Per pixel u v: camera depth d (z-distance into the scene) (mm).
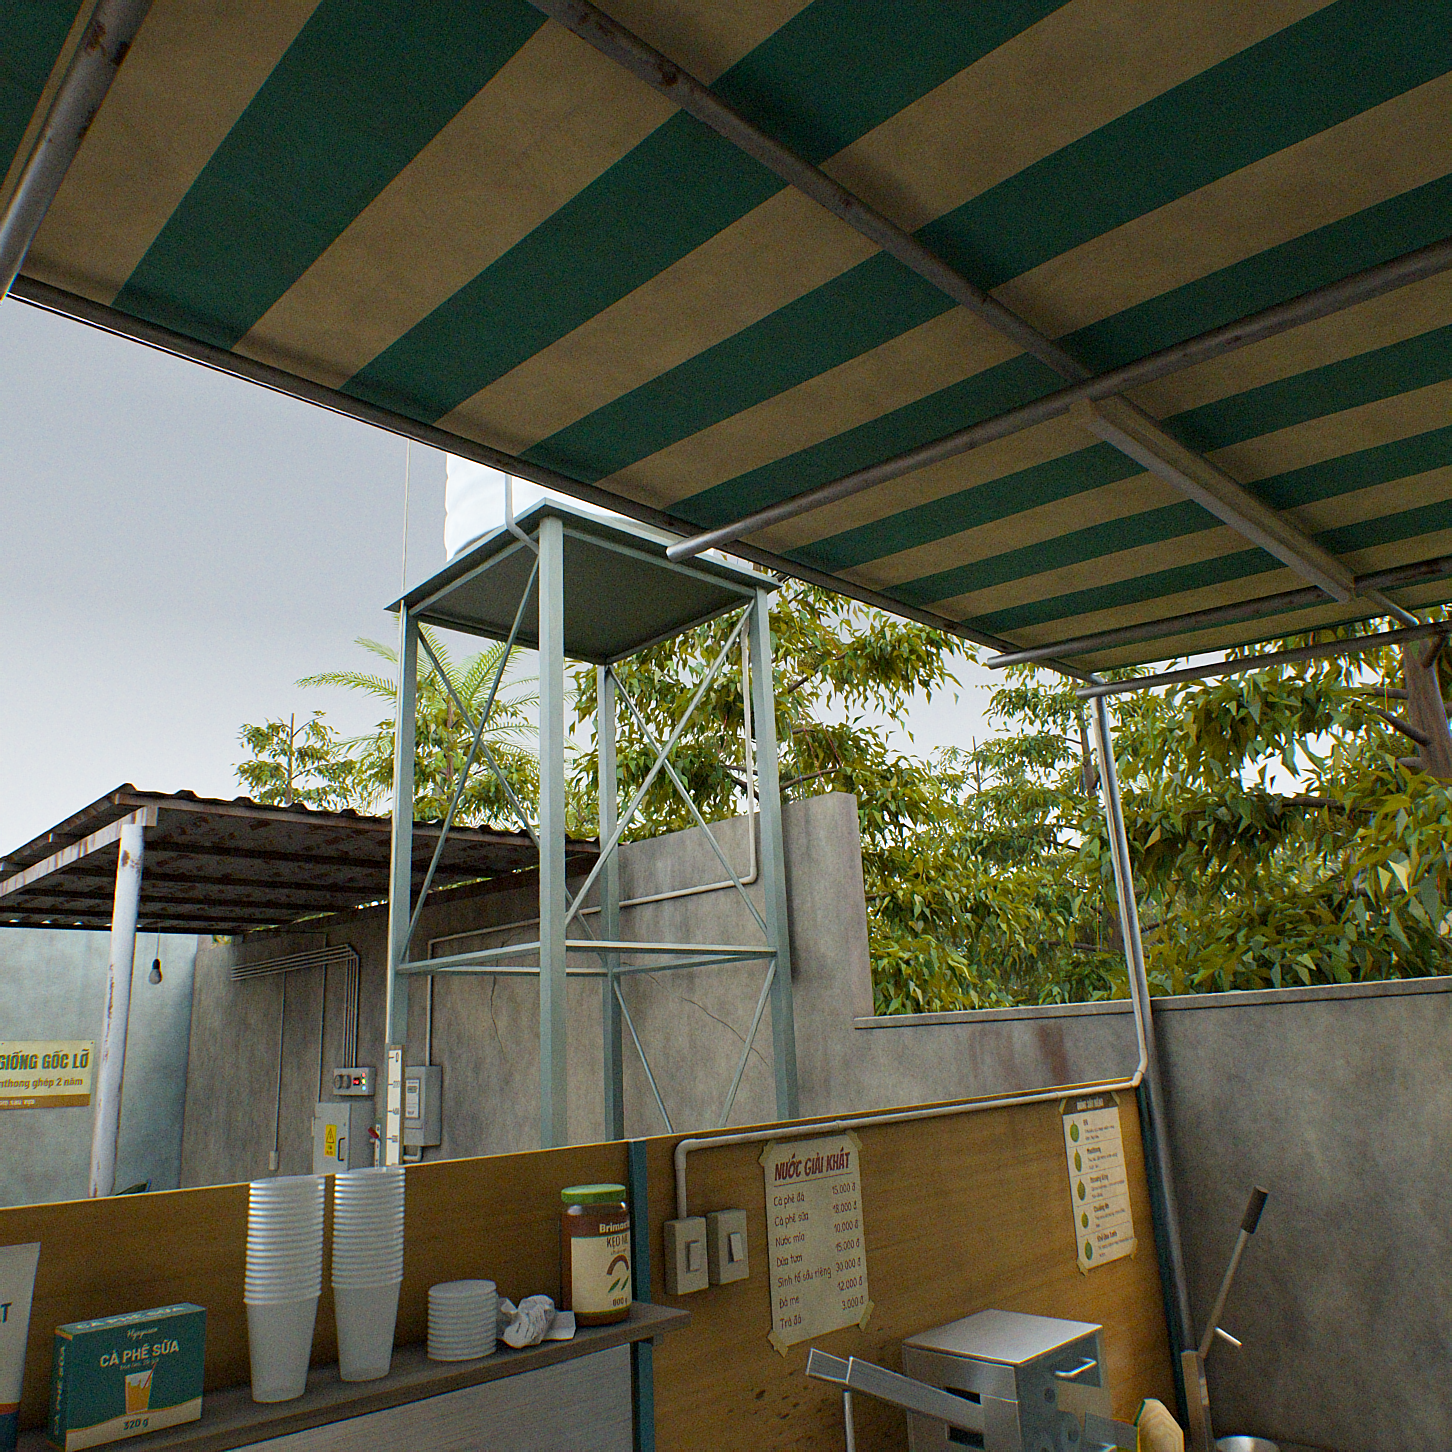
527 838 5000
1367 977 6040
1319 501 2218
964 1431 2002
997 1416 1901
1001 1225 2563
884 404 1871
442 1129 5993
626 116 1234
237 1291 1423
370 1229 1428
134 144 1287
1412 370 1719
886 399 1855
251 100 1214
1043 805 16446
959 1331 2107
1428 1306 2618
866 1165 2297
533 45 1135
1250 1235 2943
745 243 1457
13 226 1297
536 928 5635
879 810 10662
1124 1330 2816
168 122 1251
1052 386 1807
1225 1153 3027
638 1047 4684
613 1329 1600
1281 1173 2913
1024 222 1404
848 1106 4008
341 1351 1402
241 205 1394
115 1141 3561
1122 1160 2994
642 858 5099
